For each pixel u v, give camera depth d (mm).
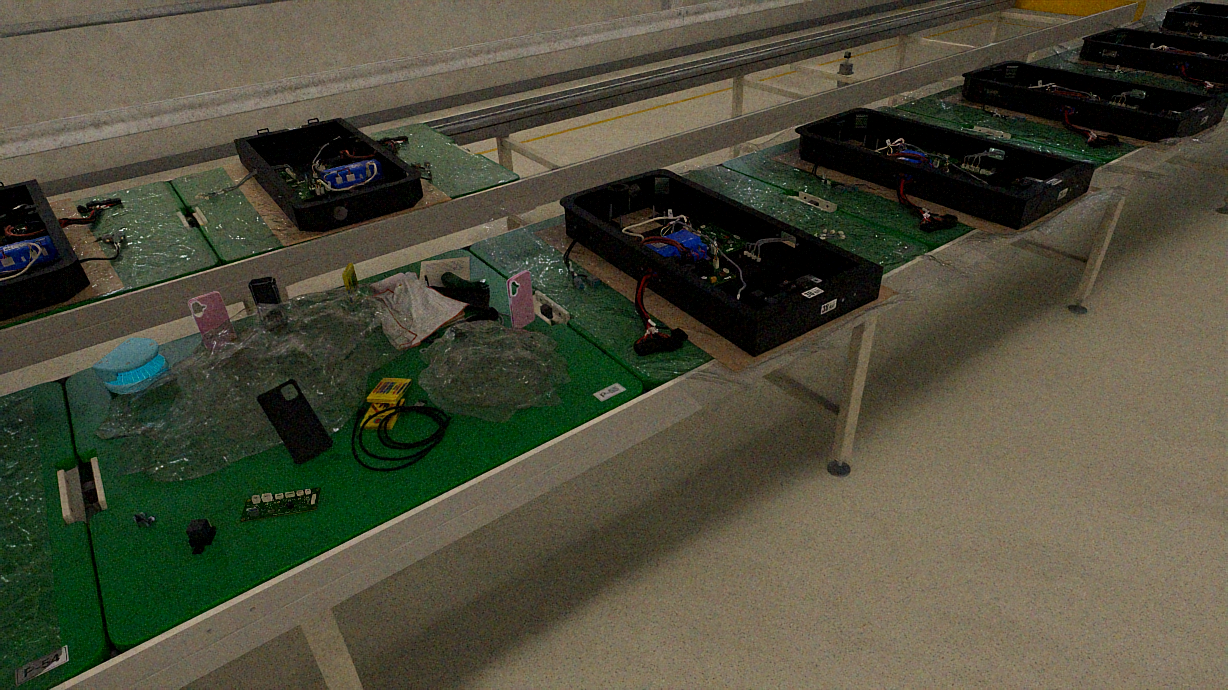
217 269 2287
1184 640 1976
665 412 1734
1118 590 2114
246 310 3323
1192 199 4327
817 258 2100
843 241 2271
